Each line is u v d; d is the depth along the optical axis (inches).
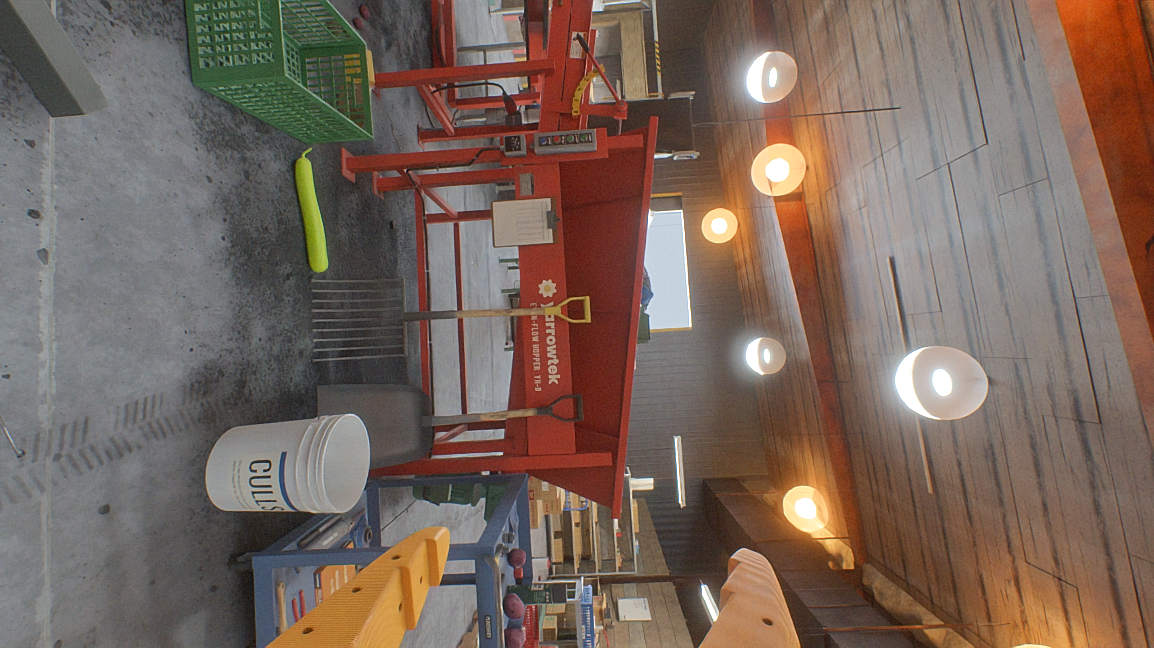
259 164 69.91
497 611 52.91
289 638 3.00
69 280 43.43
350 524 74.89
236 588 60.69
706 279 601.50
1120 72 157.69
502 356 245.53
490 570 55.87
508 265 278.91
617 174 98.42
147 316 50.83
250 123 68.54
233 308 63.10
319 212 80.12
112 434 46.42
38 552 39.78
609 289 96.45
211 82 58.18
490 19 272.01
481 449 103.48
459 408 163.42
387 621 3.42
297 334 76.42
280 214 74.01
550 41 111.16
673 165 612.31
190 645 53.57
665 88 618.94
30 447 39.67
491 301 226.86
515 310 87.78
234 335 62.99
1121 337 156.81
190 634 53.65
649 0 265.82
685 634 310.63
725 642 2.93
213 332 59.53
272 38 57.58
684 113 226.59
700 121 614.12
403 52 131.12
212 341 59.29
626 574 395.86
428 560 4.10
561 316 90.17
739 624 3.07
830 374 389.32
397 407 84.53
